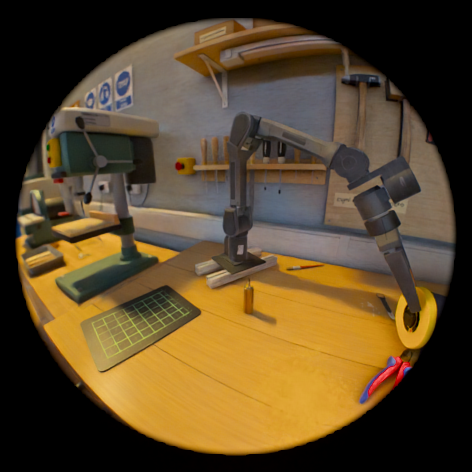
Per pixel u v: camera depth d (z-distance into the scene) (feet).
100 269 2.561
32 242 3.482
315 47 1.524
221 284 1.858
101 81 3.514
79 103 4.098
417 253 1.826
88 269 2.550
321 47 1.504
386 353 1.061
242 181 1.809
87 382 0.878
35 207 3.626
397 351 1.057
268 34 1.524
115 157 2.303
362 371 0.971
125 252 2.821
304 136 1.276
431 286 1.687
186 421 0.765
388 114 1.693
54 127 1.681
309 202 2.411
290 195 2.495
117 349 1.122
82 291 2.050
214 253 2.577
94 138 2.020
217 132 2.696
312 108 2.064
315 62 1.876
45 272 2.617
